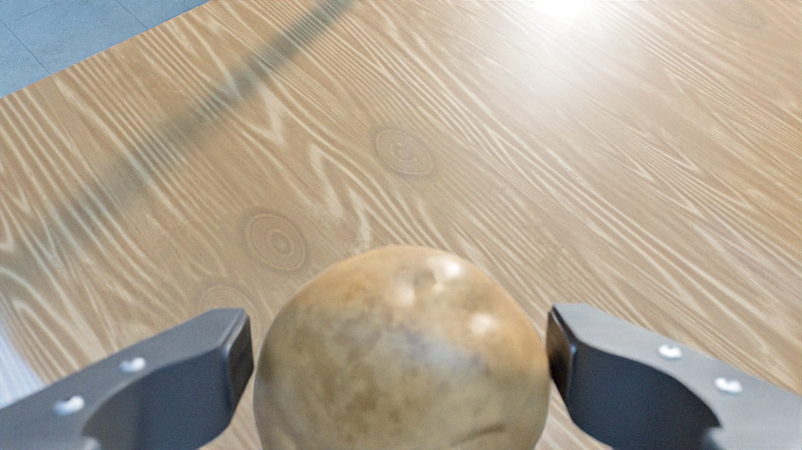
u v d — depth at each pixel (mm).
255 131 394
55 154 377
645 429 105
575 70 439
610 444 112
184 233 348
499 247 351
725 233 363
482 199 370
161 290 327
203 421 113
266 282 332
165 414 106
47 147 379
